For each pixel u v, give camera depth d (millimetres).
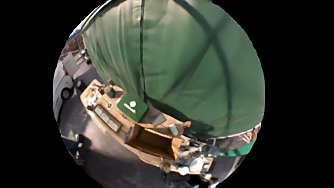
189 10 90
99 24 201
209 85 283
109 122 364
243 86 151
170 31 189
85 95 885
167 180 615
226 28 68
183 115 640
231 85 203
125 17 171
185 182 541
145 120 425
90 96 901
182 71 298
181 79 346
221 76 211
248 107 172
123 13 147
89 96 911
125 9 125
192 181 504
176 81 367
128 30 237
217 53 161
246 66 96
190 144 726
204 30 124
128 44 311
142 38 262
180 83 375
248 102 162
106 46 395
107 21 188
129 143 193
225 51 134
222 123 427
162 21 165
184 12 105
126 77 642
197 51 196
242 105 207
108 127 356
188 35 171
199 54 203
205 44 161
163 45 250
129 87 798
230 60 141
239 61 113
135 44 297
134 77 559
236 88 189
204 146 683
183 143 755
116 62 506
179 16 126
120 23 205
